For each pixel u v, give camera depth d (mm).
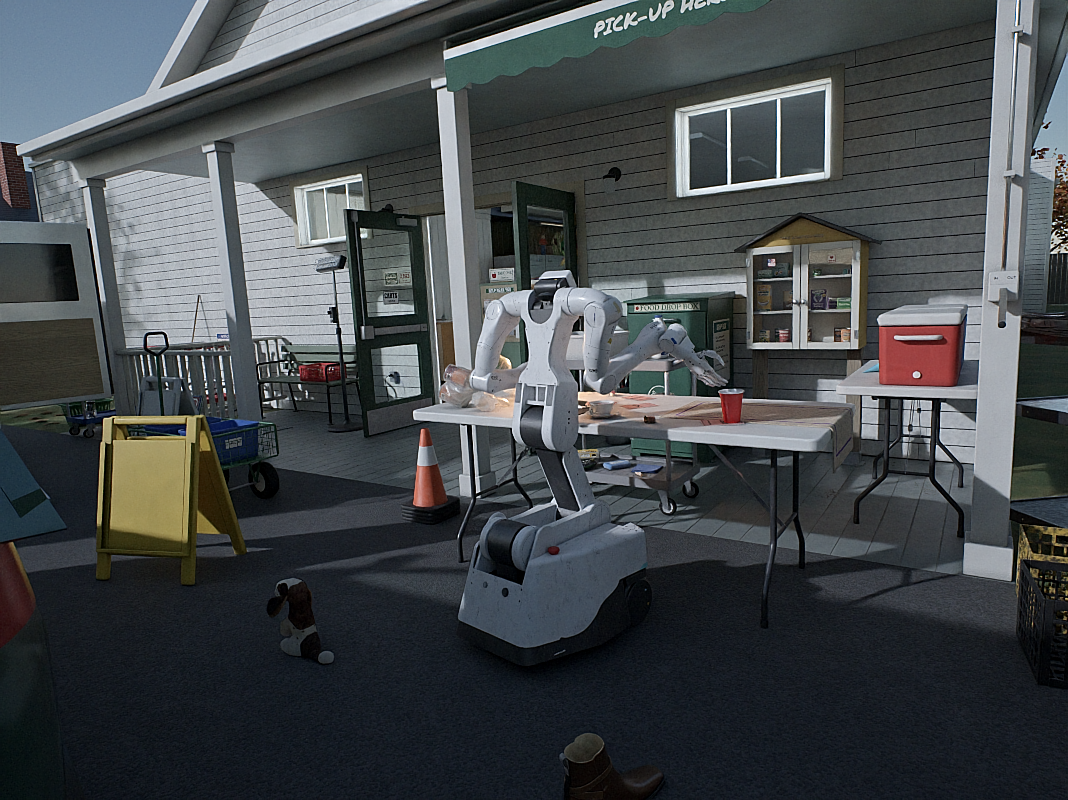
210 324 9050
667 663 2277
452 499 3970
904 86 4349
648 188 5399
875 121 4468
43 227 5295
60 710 2181
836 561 3034
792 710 1993
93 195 6398
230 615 2800
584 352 2315
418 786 1758
